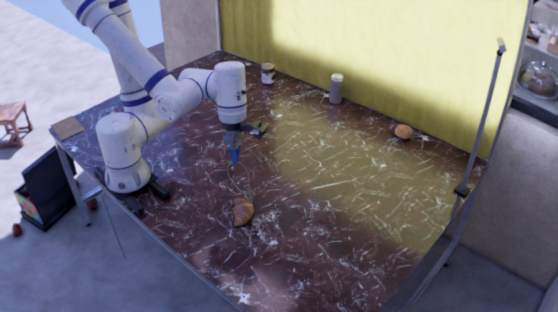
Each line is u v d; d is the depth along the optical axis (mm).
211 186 1795
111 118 1629
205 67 2701
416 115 2113
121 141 1585
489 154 1873
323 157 1950
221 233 1586
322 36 2293
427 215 1646
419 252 1496
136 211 1655
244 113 1468
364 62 2185
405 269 1436
